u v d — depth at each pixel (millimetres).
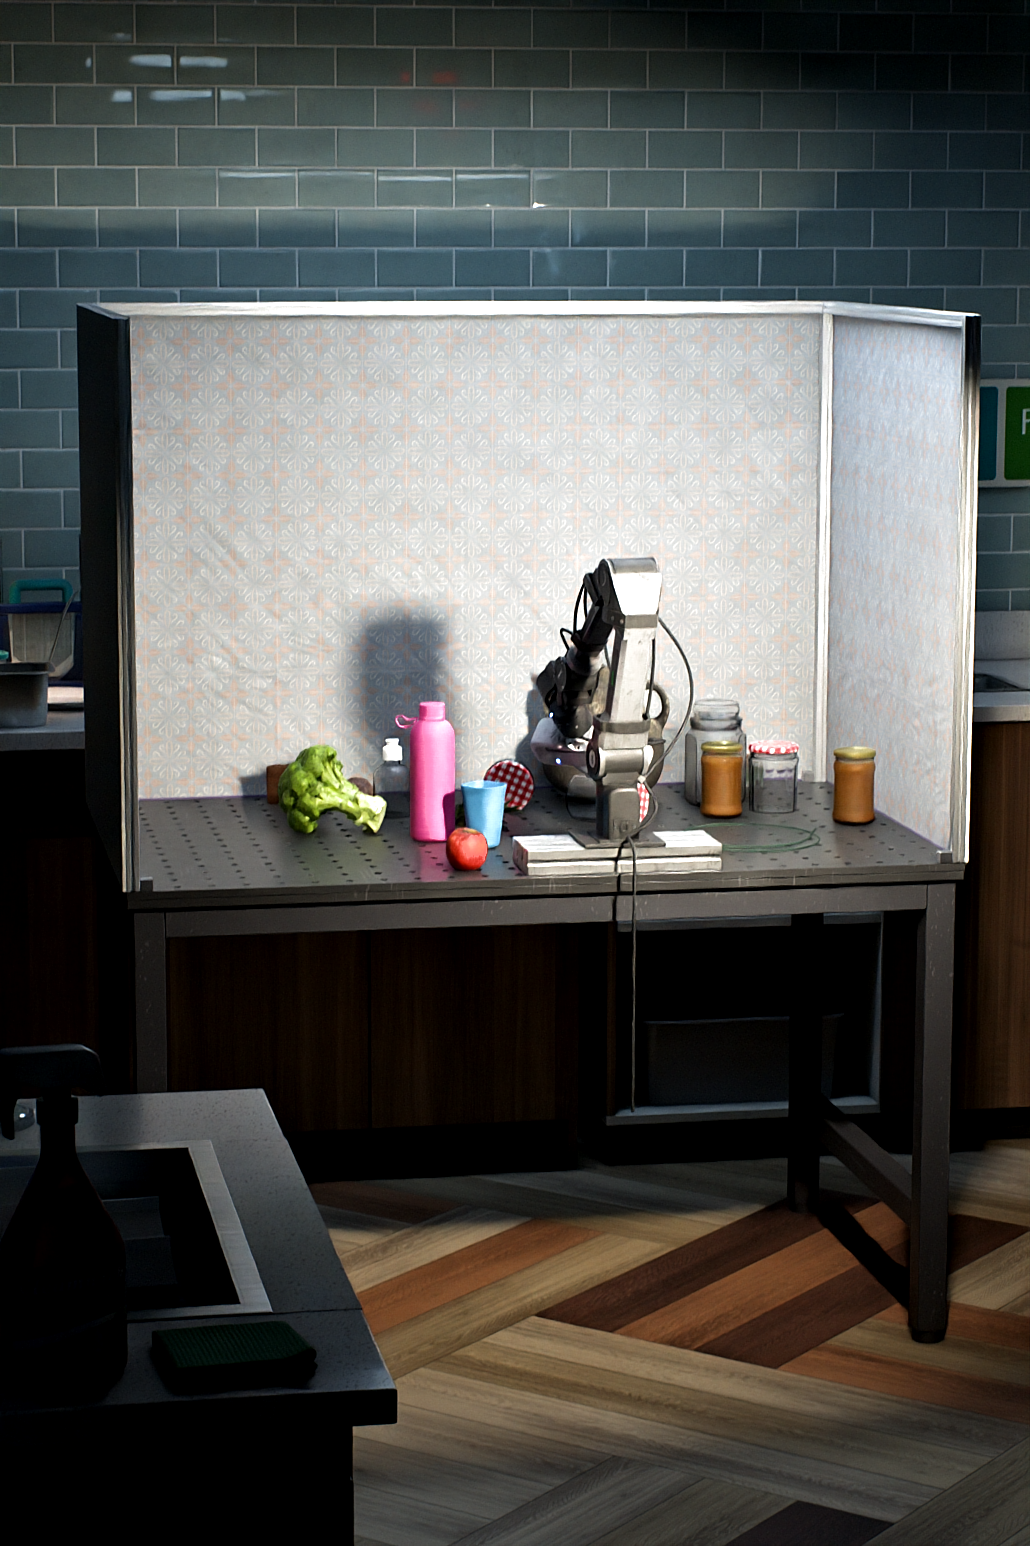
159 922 5113
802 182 6874
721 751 5681
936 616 5432
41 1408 2649
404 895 5168
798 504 6012
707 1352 5417
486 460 5894
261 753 5902
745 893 5280
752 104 6830
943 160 6920
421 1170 6440
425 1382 5276
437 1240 6003
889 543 5667
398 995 6312
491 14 6707
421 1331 5515
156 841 5494
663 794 5946
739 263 6878
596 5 6742
